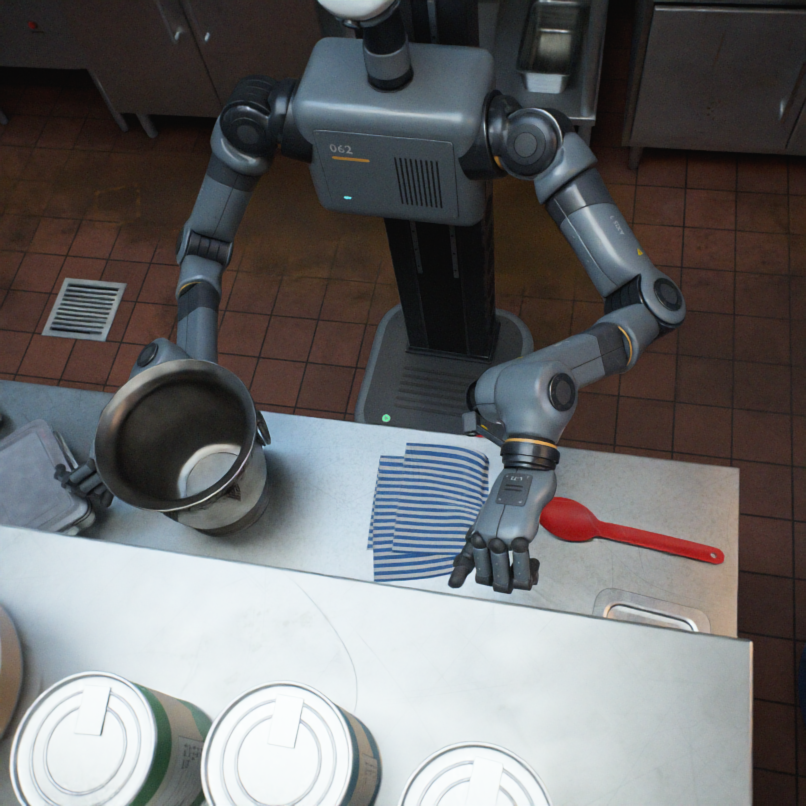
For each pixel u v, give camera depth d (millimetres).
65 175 2938
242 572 567
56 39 2628
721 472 1263
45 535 595
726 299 2420
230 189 1377
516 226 2617
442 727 509
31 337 2644
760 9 2029
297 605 552
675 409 2288
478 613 537
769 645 1994
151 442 1256
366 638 538
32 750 424
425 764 398
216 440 1331
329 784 401
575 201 1176
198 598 562
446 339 2081
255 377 2485
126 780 412
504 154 1196
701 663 508
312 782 402
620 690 507
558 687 511
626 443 2260
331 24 2415
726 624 1166
